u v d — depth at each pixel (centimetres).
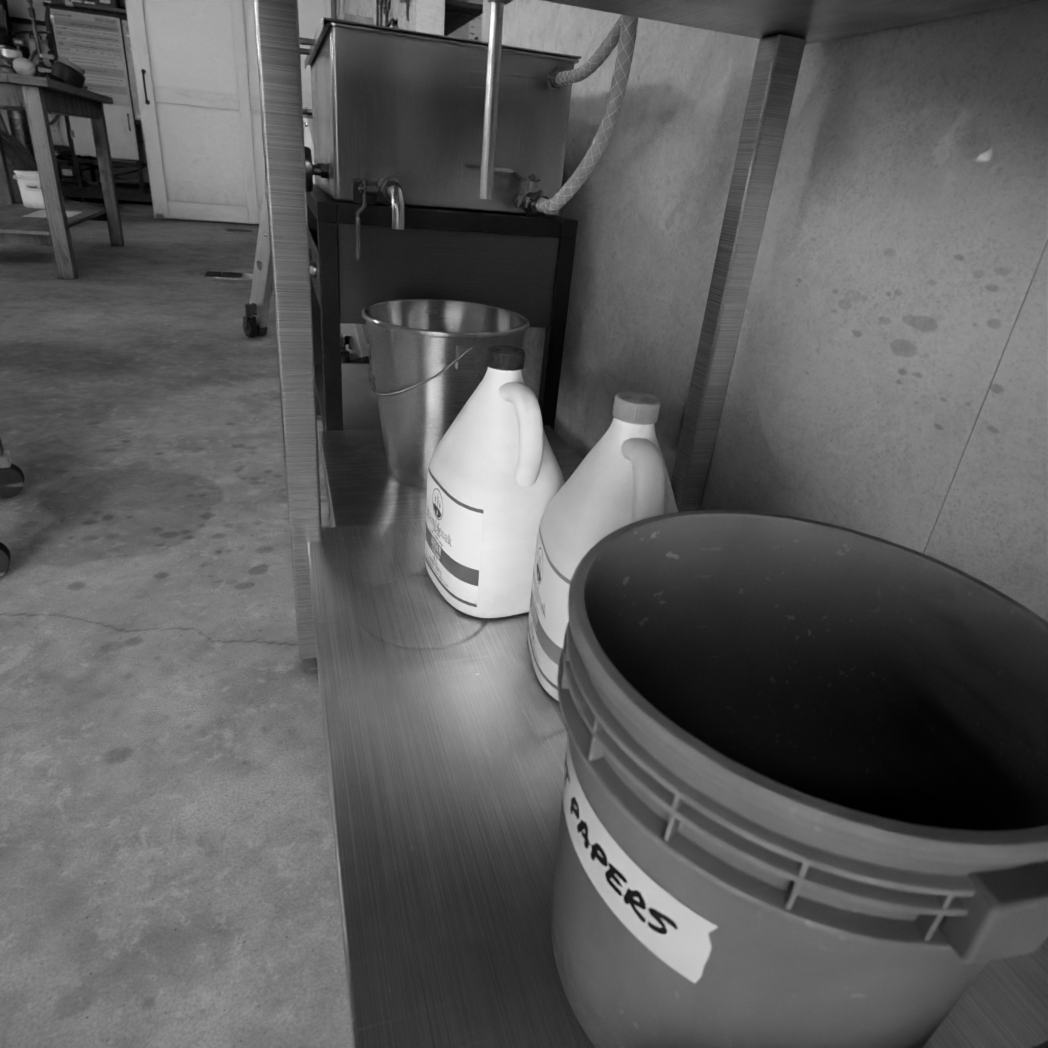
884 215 78.0
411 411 105.1
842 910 26.6
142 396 198.8
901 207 75.8
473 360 99.1
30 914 65.8
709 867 27.8
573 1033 40.9
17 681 93.1
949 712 42.1
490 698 66.2
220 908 67.9
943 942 25.9
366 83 110.8
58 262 338.3
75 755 83.0
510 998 42.3
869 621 45.8
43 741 84.4
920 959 27.8
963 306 69.7
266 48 65.6
